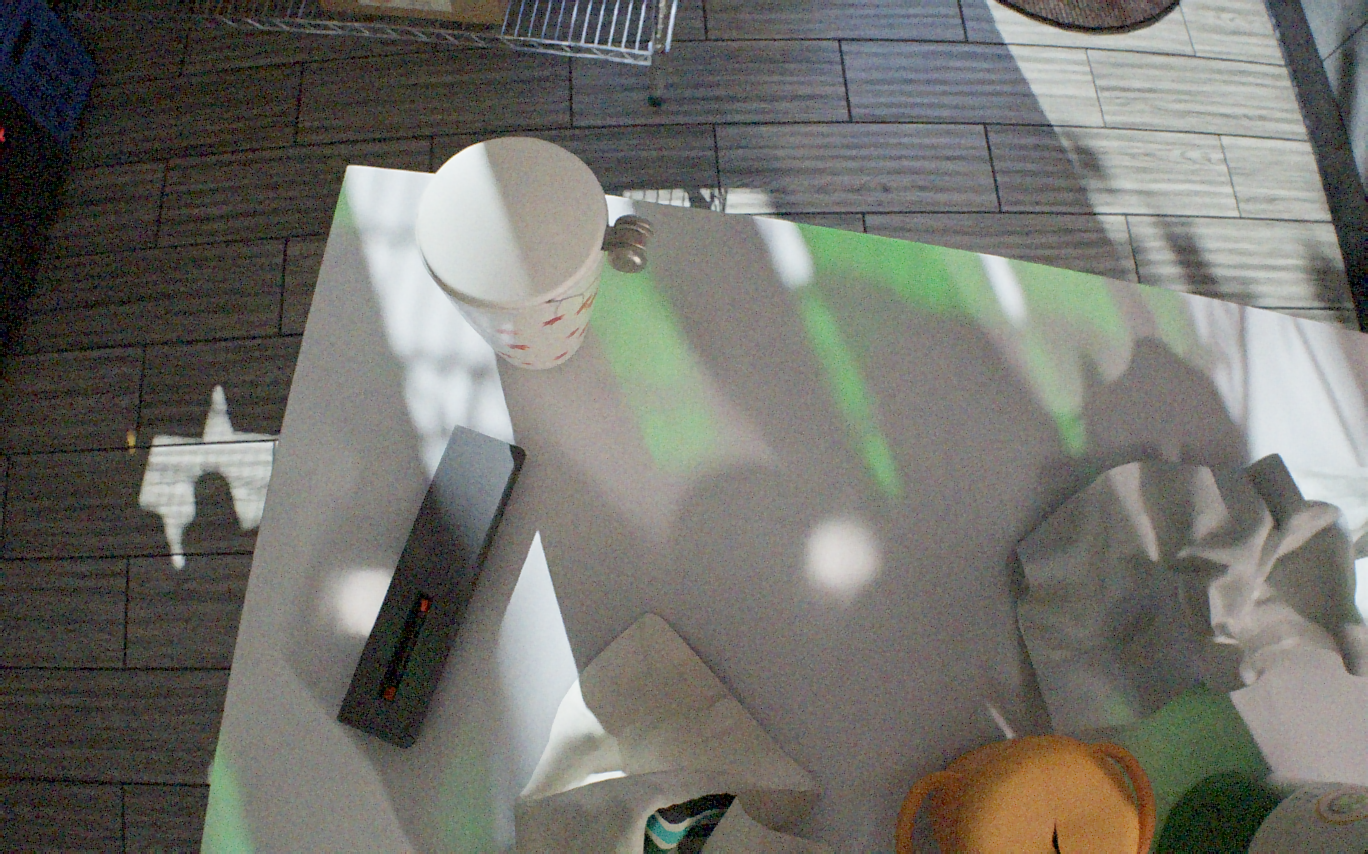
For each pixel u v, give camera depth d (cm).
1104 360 54.0
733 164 157.7
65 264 152.3
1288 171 160.6
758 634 50.3
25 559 141.3
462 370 53.2
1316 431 53.3
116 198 155.1
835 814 48.2
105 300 150.9
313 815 47.8
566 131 158.6
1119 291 55.0
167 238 153.5
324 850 47.4
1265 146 161.6
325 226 154.2
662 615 50.4
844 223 155.6
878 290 54.6
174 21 163.5
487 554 51.0
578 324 46.5
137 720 136.1
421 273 54.4
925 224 155.9
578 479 51.9
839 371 53.5
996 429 52.9
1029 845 39.8
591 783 44.1
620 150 157.9
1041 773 40.4
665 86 160.8
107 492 143.8
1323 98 157.6
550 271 39.8
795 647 50.1
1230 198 158.8
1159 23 167.1
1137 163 159.7
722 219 55.5
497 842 47.7
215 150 157.3
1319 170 160.6
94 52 162.1
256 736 48.6
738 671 49.8
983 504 52.0
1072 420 53.1
